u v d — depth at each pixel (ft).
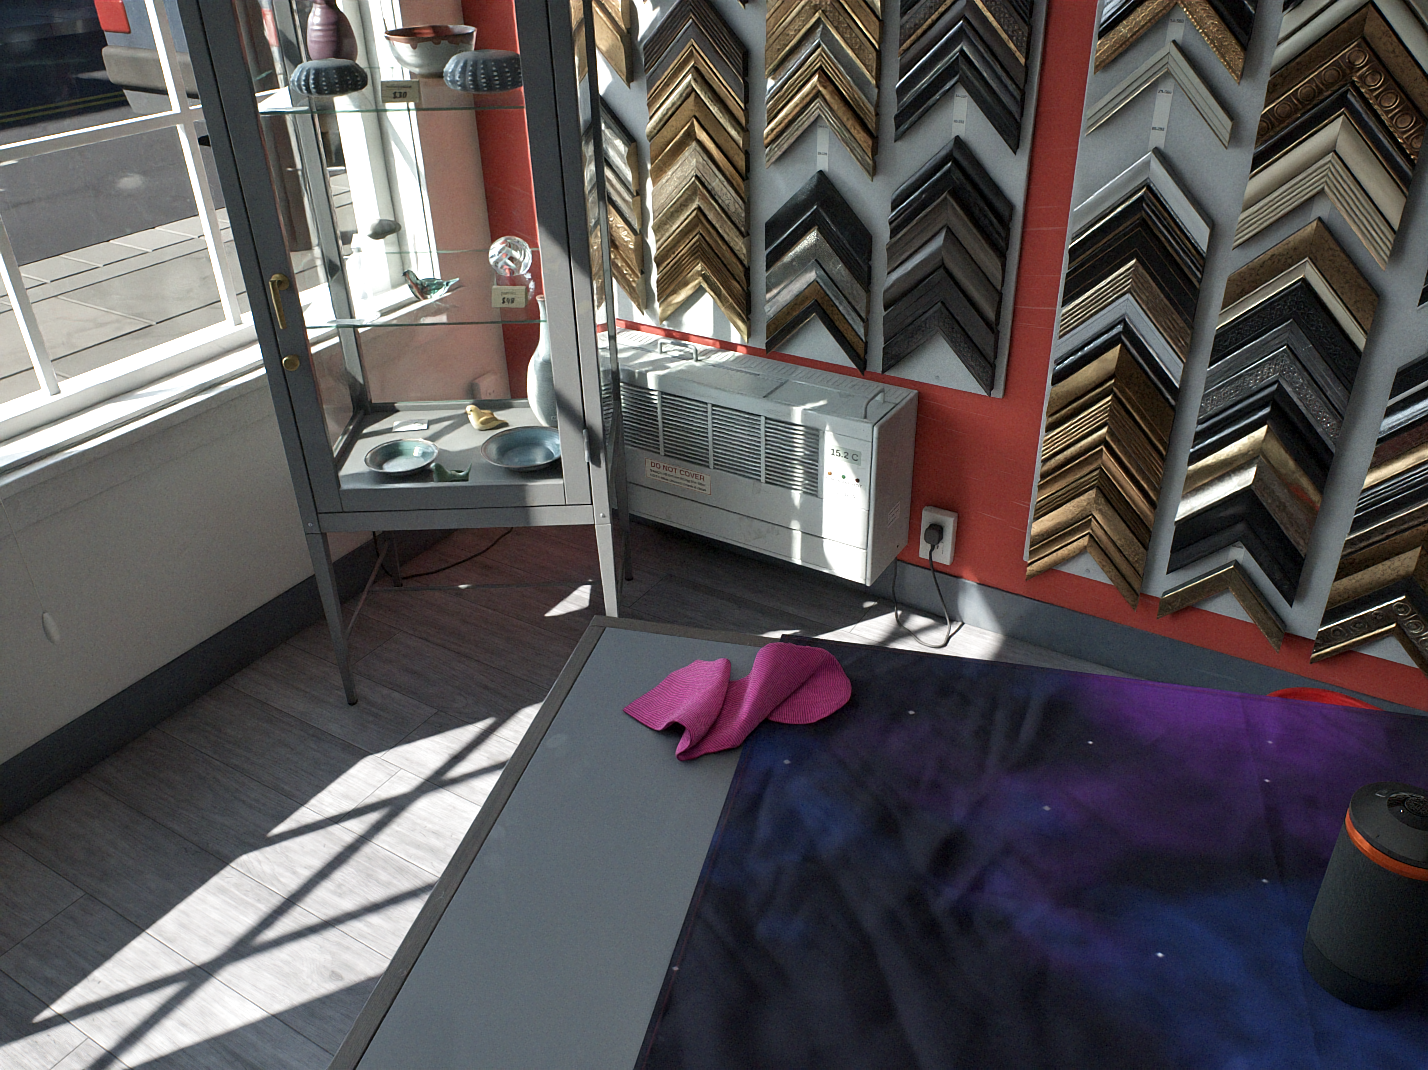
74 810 6.665
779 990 2.259
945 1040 2.159
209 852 6.366
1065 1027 2.178
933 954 2.326
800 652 3.047
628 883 2.507
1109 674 7.587
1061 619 7.665
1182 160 5.990
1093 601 7.498
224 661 7.635
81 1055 5.299
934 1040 2.159
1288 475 6.349
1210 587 6.914
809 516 7.583
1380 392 5.993
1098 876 2.494
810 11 6.599
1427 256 5.607
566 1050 2.161
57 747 6.740
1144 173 6.056
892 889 2.473
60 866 6.296
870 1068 2.112
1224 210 5.992
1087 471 6.998
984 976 2.279
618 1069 2.125
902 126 6.636
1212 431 6.490
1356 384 6.036
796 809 2.683
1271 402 6.237
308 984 5.611
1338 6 5.262
